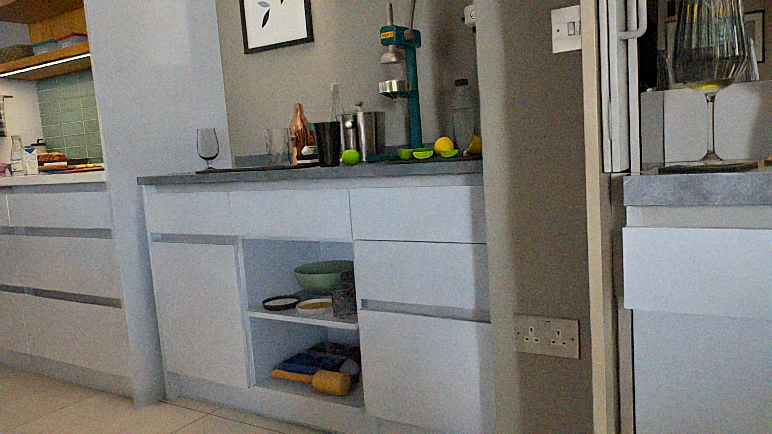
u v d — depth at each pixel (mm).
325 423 2020
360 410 1862
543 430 1365
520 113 1294
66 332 2498
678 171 823
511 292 1361
